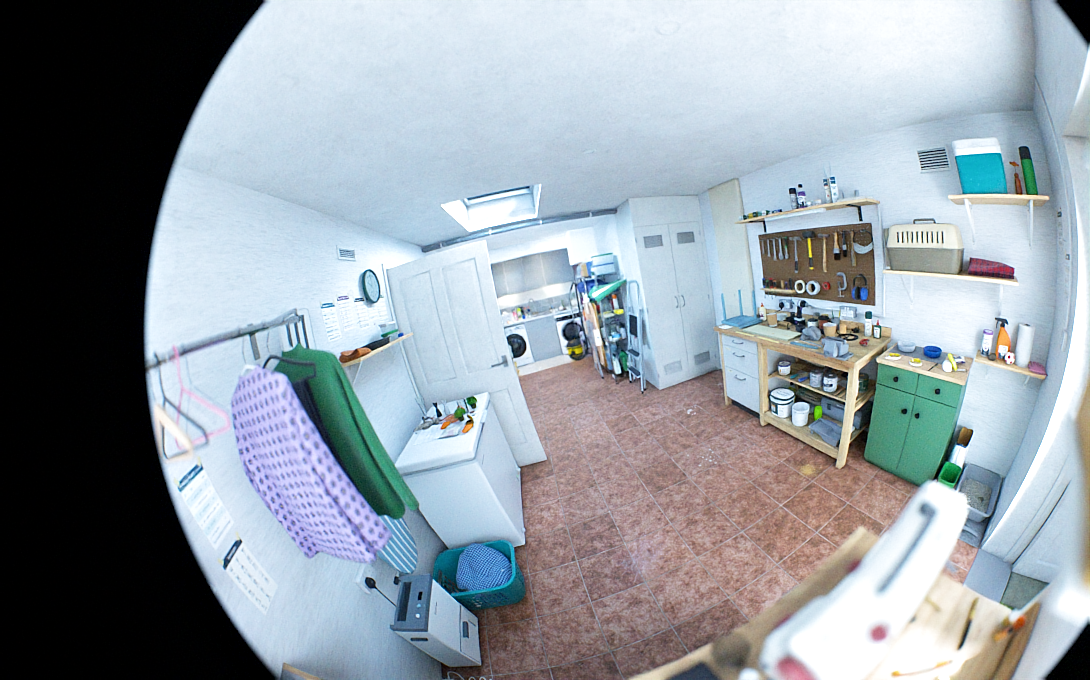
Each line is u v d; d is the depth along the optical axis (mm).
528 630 890
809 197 2071
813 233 2098
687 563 1324
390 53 292
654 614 1022
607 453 2516
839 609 204
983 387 1073
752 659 302
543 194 2233
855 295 1852
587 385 4180
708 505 1754
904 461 1376
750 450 2238
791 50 668
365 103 402
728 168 2358
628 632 923
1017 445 793
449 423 1562
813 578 448
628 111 1138
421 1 195
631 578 1261
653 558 1389
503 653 717
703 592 1120
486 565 1075
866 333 1835
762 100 1099
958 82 488
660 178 2472
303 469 297
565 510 1841
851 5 354
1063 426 334
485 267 2022
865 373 1834
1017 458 736
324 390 484
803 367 2419
